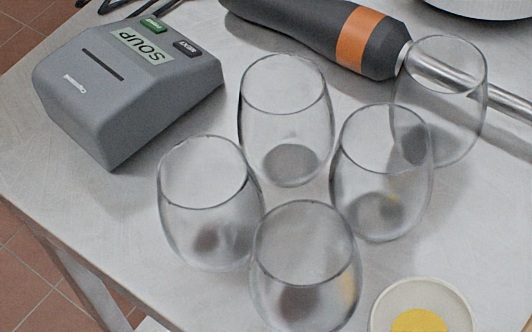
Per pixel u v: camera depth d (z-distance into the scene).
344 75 0.723
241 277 0.593
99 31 0.688
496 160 0.644
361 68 0.690
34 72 0.664
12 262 1.651
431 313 0.535
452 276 0.577
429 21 0.763
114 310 1.130
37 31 2.154
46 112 0.709
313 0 0.709
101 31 0.689
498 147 0.653
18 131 0.712
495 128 0.667
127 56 0.659
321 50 0.712
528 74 0.706
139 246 0.618
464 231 0.602
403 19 0.768
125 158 0.668
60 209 0.649
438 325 0.528
